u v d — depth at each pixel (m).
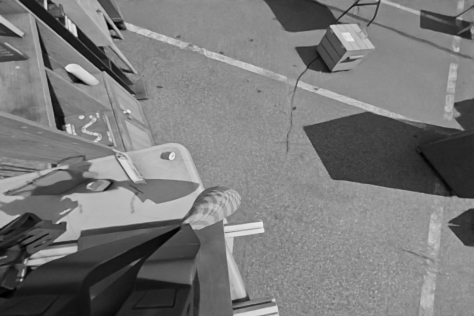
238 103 1.473
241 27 1.790
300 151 1.390
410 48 2.011
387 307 1.093
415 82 1.826
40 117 0.494
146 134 1.135
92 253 0.063
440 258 1.236
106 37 1.102
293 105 1.535
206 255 0.406
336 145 1.449
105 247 0.069
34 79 0.531
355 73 1.764
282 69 1.663
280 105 1.518
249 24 1.820
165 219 0.462
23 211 0.430
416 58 1.962
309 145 1.418
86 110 0.817
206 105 1.429
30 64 0.546
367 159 1.439
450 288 1.176
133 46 1.542
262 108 1.485
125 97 1.075
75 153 0.658
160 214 0.465
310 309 1.040
